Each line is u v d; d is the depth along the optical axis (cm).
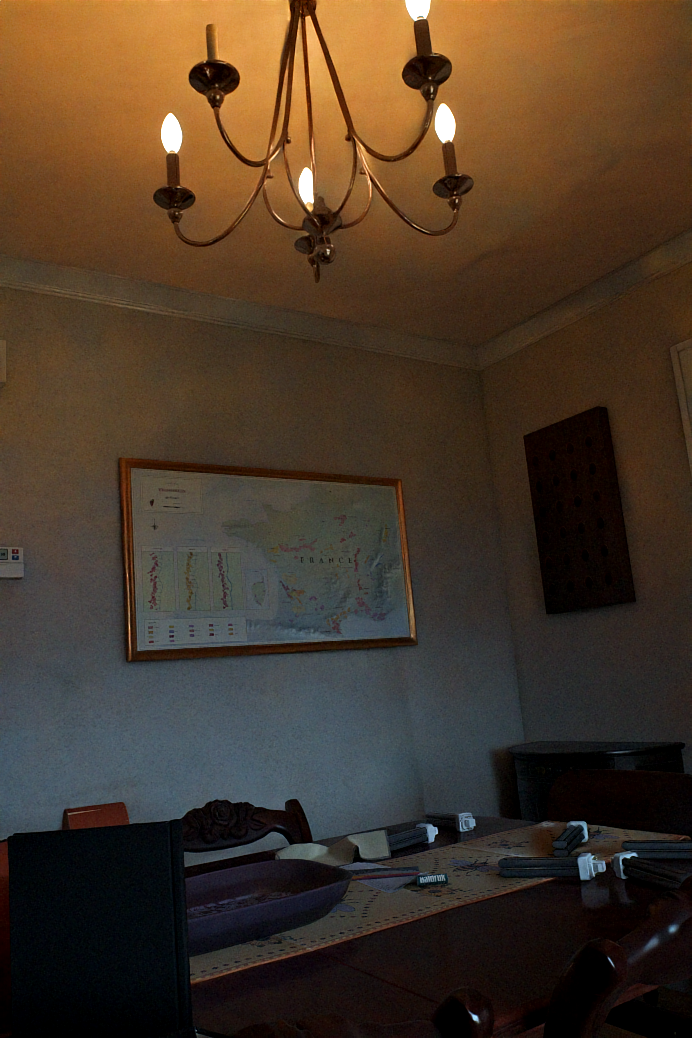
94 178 219.0
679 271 281.2
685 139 223.2
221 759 263.0
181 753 256.4
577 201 249.7
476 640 330.6
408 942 103.1
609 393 304.4
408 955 98.2
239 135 207.1
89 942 71.7
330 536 300.9
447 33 179.2
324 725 285.6
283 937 109.1
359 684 296.7
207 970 98.1
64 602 246.7
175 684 260.0
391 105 200.8
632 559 293.5
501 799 320.9
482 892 122.8
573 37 183.2
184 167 217.9
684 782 155.9
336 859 154.7
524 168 230.9
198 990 92.2
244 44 177.5
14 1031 70.1
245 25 172.4
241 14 169.4
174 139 146.6
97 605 251.8
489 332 342.0
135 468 265.7
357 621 299.6
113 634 252.7
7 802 227.0
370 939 105.6
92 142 204.7
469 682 324.2
